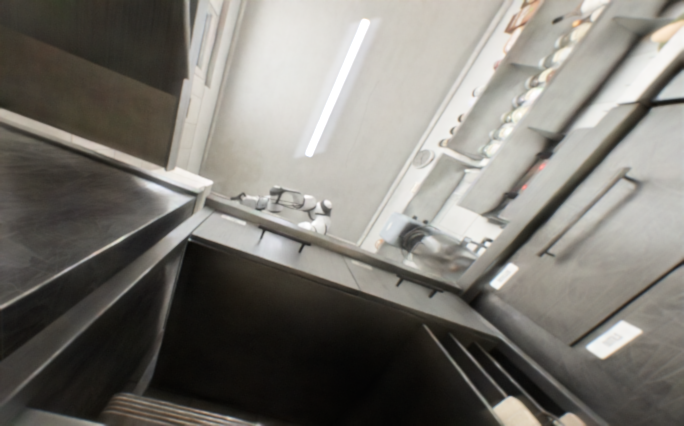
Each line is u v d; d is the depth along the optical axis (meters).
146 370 0.562
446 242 0.929
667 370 0.329
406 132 1.993
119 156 0.969
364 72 1.822
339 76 1.781
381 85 1.855
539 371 0.407
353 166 2.121
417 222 1.184
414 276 0.612
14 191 0.298
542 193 0.538
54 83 0.451
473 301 0.634
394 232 1.212
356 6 1.661
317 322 0.467
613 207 0.437
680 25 0.439
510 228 0.577
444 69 1.802
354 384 0.544
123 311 0.378
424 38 1.726
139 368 0.596
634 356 0.359
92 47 0.427
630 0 0.812
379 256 0.617
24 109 0.469
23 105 0.466
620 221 0.423
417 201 1.472
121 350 0.436
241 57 1.801
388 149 2.054
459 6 1.647
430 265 0.929
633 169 0.431
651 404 0.339
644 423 0.339
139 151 0.498
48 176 0.366
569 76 0.907
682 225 0.360
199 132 1.749
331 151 2.072
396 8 1.660
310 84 1.864
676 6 0.796
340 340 0.486
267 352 0.507
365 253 0.594
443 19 1.679
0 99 0.463
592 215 0.461
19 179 0.328
